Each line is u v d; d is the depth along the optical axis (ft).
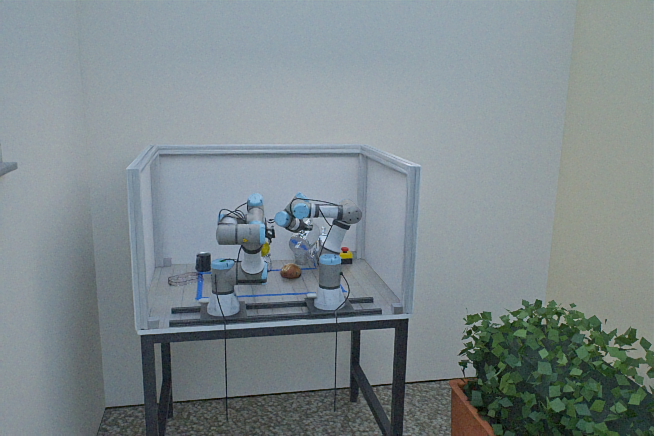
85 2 9.040
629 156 9.330
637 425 5.649
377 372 11.457
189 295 8.455
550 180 11.246
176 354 10.588
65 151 8.135
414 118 10.456
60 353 7.599
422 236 10.996
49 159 7.322
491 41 10.411
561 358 6.308
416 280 11.175
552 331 6.811
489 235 11.259
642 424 5.668
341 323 7.794
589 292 10.416
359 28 9.920
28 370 6.292
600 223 10.072
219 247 9.970
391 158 8.223
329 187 10.106
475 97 10.586
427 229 10.983
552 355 6.665
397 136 10.470
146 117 9.585
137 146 9.659
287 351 10.992
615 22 9.570
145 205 8.529
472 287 11.440
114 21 9.177
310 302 8.031
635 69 9.149
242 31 9.573
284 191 9.970
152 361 7.409
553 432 5.949
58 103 7.827
